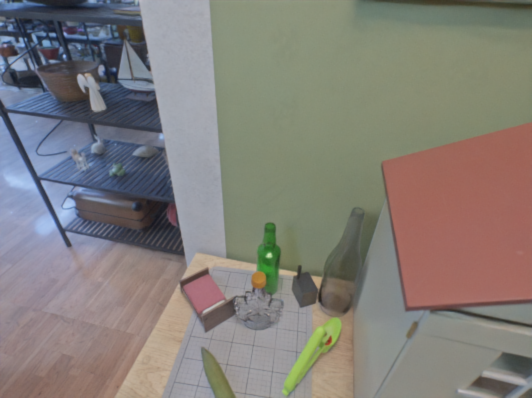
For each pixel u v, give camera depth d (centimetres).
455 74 51.5
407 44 50.6
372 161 64.0
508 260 31.3
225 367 65.1
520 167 41.1
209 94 63.6
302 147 65.8
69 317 144.6
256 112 63.6
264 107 62.6
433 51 50.3
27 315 144.8
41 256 174.5
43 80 133.3
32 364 127.0
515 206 36.4
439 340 34.5
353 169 66.1
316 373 64.9
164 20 57.1
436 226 39.0
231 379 63.2
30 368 125.7
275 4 51.6
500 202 37.8
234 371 64.5
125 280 162.8
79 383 121.8
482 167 44.3
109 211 165.4
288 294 80.6
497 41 47.7
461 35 48.3
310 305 78.1
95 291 156.7
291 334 71.6
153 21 57.7
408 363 38.5
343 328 73.5
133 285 160.4
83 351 132.0
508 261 31.3
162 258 176.2
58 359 129.0
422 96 54.6
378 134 60.4
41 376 123.4
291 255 85.9
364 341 59.4
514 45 47.5
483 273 31.4
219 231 86.8
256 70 58.6
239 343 69.4
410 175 50.1
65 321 142.9
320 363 66.7
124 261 173.4
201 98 64.5
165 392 60.9
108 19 98.5
